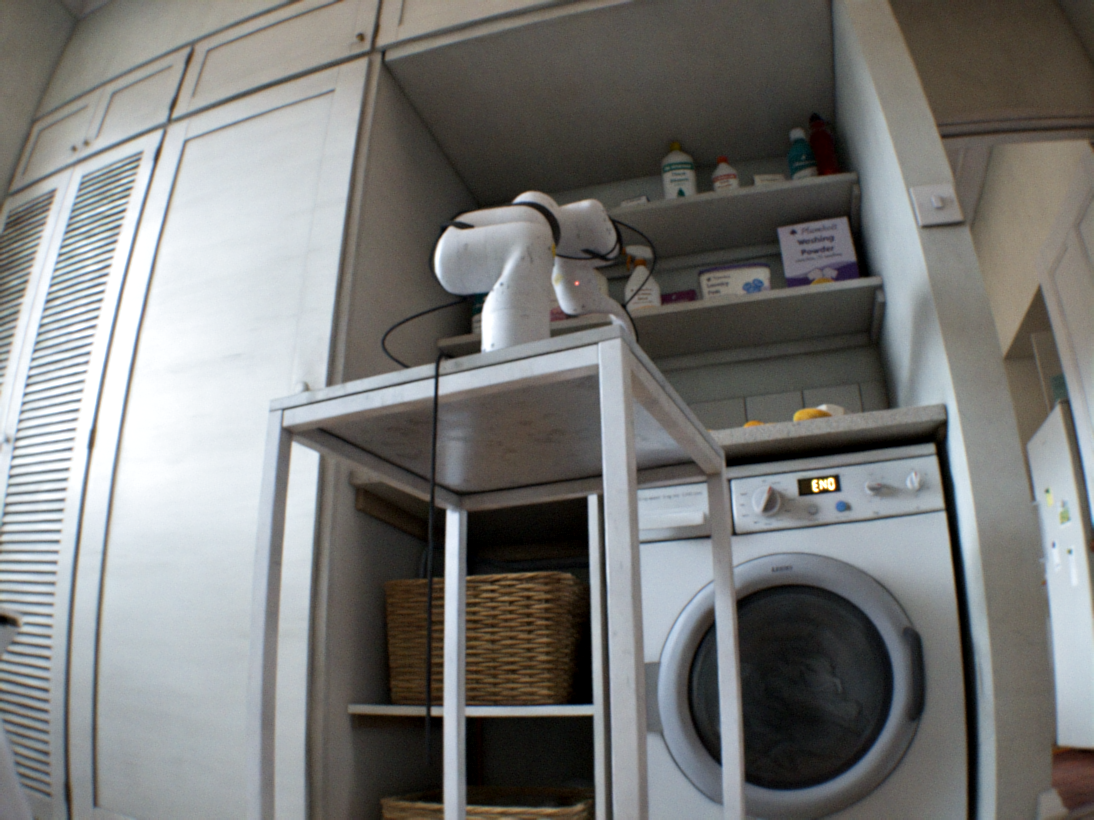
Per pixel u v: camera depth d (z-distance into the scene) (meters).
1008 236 3.617
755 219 2.123
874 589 1.248
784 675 1.468
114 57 2.408
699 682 1.373
